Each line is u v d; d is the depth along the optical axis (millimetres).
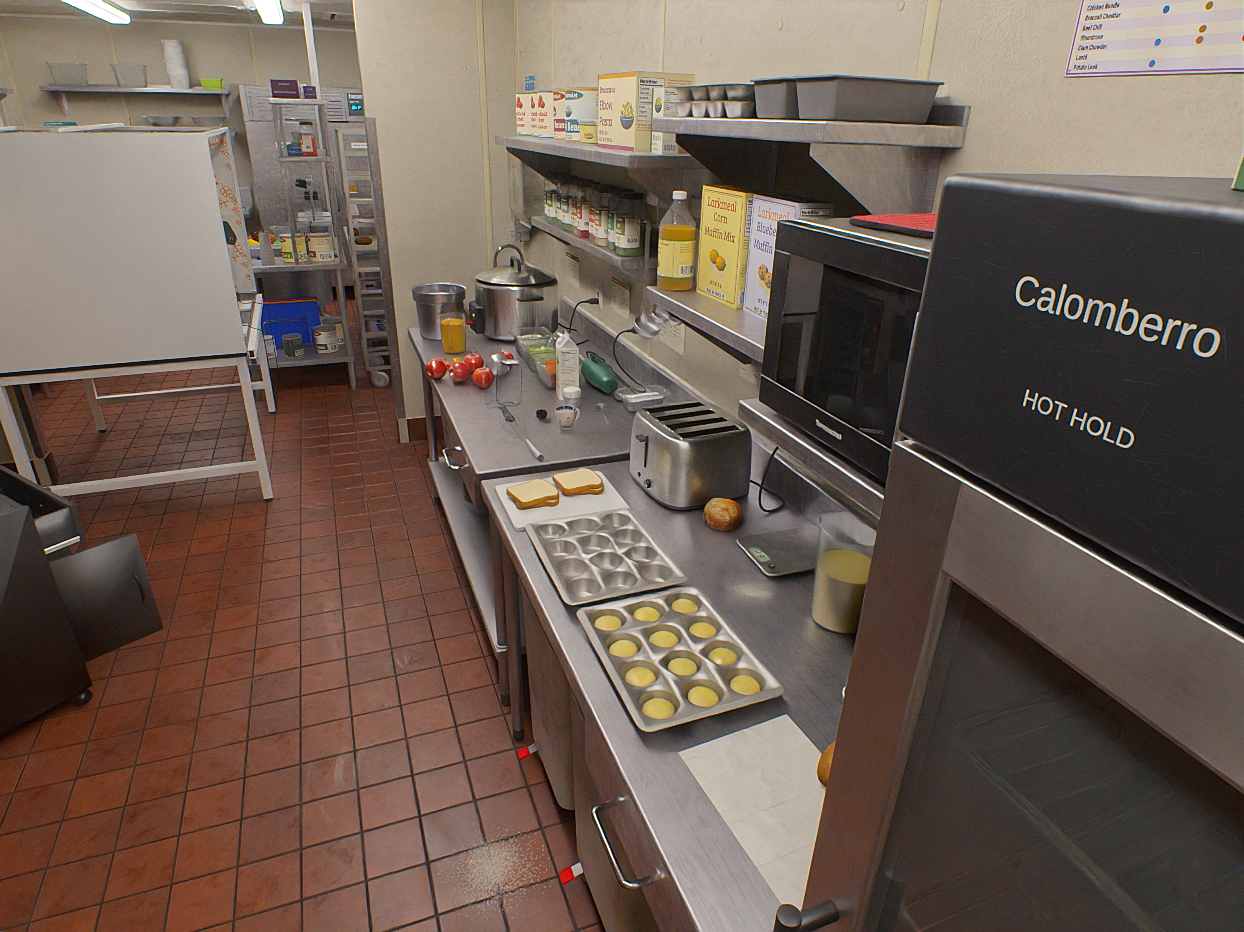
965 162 1319
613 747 1193
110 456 4235
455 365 2742
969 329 438
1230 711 327
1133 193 343
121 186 3021
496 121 3987
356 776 2248
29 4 5937
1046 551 409
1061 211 373
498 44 3840
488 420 2449
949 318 452
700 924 930
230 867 1958
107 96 7012
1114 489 366
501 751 2356
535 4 3506
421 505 3813
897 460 512
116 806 2113
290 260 4874
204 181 3126
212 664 2676
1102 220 353
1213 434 320
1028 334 401
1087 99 1093
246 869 1953
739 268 1728
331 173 4722
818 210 1500
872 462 1006
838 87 1220
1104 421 367
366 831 2075
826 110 1251
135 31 6893
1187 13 946
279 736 2378
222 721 2428
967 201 427
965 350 443
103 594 2446
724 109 1588
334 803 2154
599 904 1751
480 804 2168
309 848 2017
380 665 2702
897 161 1369
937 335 463
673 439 1861
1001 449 428
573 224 2955
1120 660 375
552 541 1704
